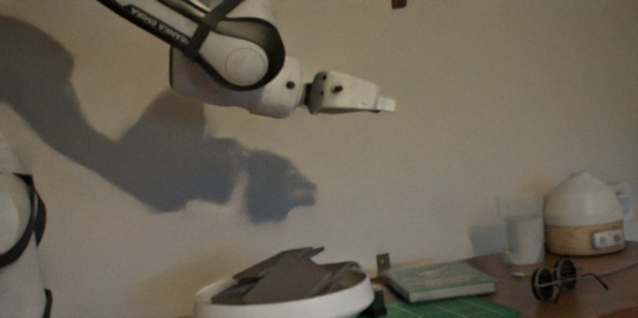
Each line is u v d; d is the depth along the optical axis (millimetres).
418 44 1712
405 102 1700
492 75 1787
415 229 1711
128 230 1472
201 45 1028
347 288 1238
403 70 1698
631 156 1948
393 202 1690
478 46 1772
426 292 1386
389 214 1686
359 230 1659
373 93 1149
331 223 1633
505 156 1802
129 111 1472
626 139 1941
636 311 1244
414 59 1709
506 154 1803
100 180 1452
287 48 1594
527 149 1826
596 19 1903
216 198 1538
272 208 1583
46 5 1415
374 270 1673
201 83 1150
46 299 994
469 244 1765
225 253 1545
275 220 1586
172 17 1021
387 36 1683
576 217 1630
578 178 1672
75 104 1435
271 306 1100
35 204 1007
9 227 876
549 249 1695
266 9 1101
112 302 1462
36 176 1409
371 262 1670
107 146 1457
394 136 1690
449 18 1743
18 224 885
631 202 1863
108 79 1457
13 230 880
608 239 1621
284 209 1593
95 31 1448
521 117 1819
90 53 1445
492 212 1789
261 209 1574
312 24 1615
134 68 1476
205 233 1530
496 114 1792
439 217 1734
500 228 1631
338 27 1638
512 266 1616
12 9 1393
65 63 1428
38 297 964
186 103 1514
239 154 1556
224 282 1304
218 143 1539
